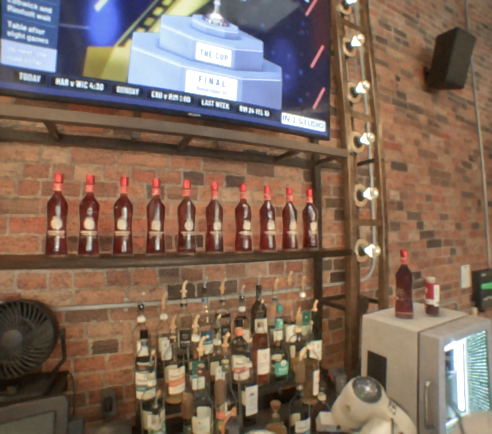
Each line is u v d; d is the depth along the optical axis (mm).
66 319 1109
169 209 1330
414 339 985
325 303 1515
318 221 1605
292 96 1262
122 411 1166
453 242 2327
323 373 1315
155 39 1003
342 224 1767
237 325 1206
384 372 1085
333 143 1785
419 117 2235
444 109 2429
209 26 1085
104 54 934
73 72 897
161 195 1319
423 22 2413
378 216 1489
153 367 941
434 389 903
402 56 2213
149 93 1009
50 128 955
